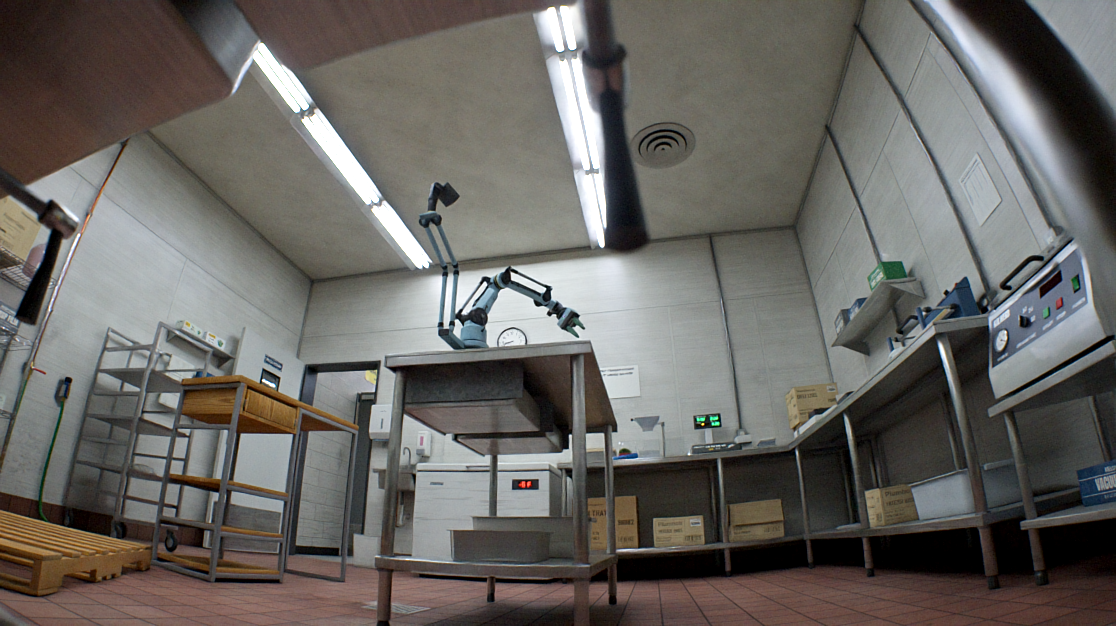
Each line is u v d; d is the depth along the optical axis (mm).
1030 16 149
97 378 3055
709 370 4506
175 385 3164
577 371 1555
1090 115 125
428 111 3701
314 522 5427
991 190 1806
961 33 182
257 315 4998
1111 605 596
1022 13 152
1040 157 148
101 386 3081
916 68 2248
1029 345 1070
